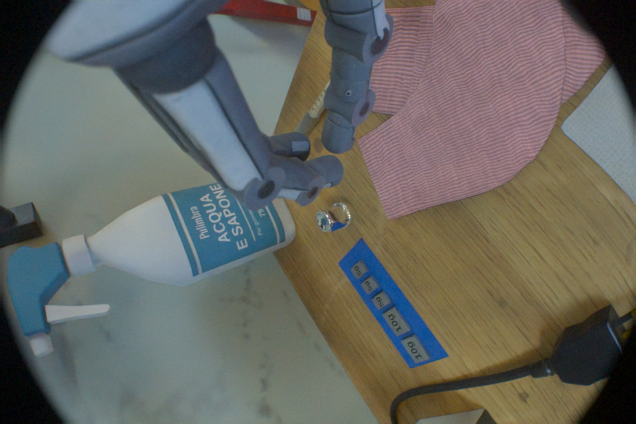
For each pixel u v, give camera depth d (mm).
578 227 134
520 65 129
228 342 316
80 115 411
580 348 128
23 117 363
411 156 195
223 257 277
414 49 171
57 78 433
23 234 271
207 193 293
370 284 260
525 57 127
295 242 348
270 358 323
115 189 367
